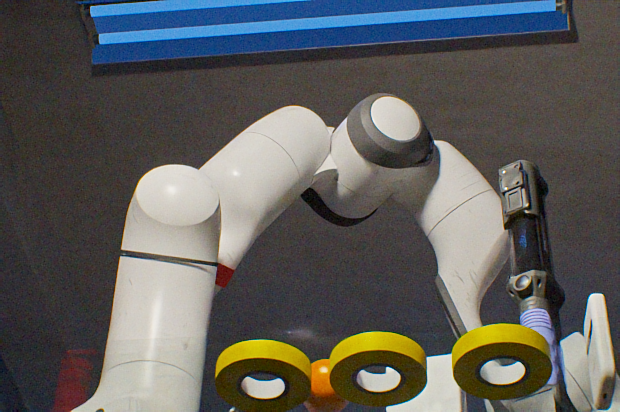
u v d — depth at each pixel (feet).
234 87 11.488
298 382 3.734
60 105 11.719
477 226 5.497
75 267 13.374
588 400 5.318
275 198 5.218
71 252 13.203
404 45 11.071
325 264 13.201
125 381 4.413
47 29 11.079
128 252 4.733
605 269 13.106
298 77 11.376
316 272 13.298
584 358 5.323
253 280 13.427
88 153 12.154
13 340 13.120
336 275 13.322
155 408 4.309
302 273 13.317
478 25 10.612
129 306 4.645
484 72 11.260
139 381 4.403
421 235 12.829
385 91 11.460
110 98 11.636
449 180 5.563
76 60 11.322
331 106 11.613
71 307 13.433
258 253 13.113
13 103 11.722
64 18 10.985
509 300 13.519
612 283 13.262
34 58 11.322
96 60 10.972
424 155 5.464
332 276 13.335
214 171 5.181
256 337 14.133
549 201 12.411
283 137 5.322
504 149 11.928
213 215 4.747
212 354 14.387
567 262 13.048
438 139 11.865
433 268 13.188
